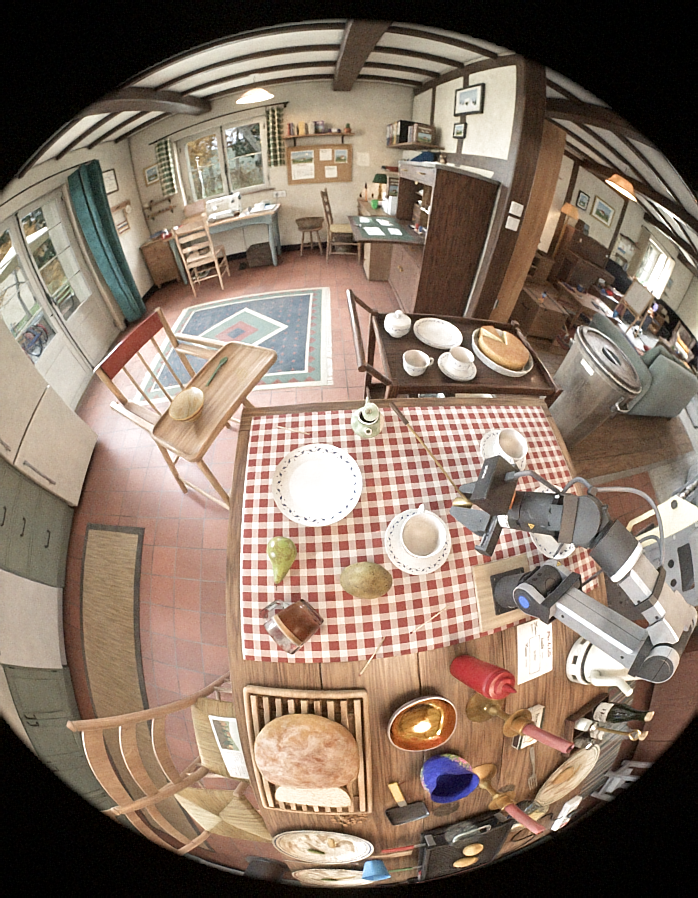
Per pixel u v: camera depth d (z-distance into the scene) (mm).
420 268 1523
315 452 629
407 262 1749
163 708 399
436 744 288
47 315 1103
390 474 618
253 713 334
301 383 1749
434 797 175
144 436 1554
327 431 673
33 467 814
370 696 384
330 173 2091
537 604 320
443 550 518
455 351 859
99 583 1043
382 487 602
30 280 720
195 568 1170
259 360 776
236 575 501
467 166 1063
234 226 2210
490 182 889
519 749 262
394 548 526
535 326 2003
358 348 738
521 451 598
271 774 210
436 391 833
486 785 190
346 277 2560
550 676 360
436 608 473
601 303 2191
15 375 637
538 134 394
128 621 968
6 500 602
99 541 1171
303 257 2906
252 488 597
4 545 517
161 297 2617
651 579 147
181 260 2670
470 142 861
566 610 279
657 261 1900
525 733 195
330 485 595
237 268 2833
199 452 610
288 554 479
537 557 512
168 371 1856
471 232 1236
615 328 1437
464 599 479
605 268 2649
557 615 297
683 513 396
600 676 240
